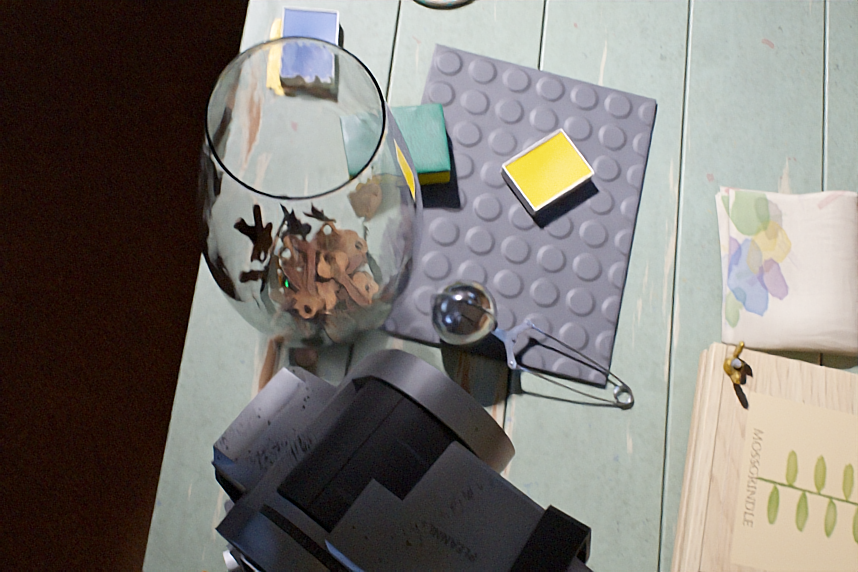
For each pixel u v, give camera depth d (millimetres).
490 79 922
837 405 836
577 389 858
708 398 828
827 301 880
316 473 396
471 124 909
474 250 878
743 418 826
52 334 1620
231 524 413
